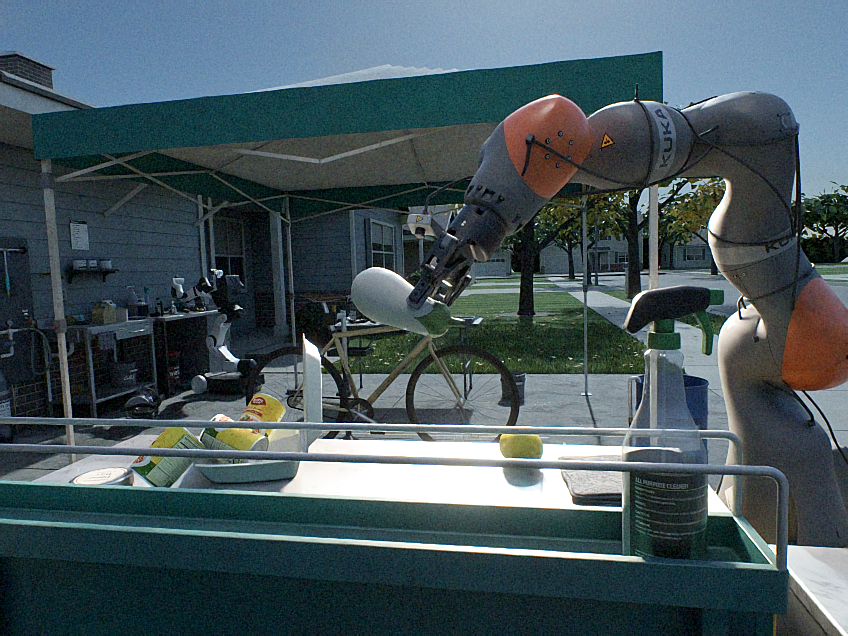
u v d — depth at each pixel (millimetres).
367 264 12013
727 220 986
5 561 874
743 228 969
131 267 6213
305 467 1080
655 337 588
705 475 578
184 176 4169
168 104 2742
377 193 5706
